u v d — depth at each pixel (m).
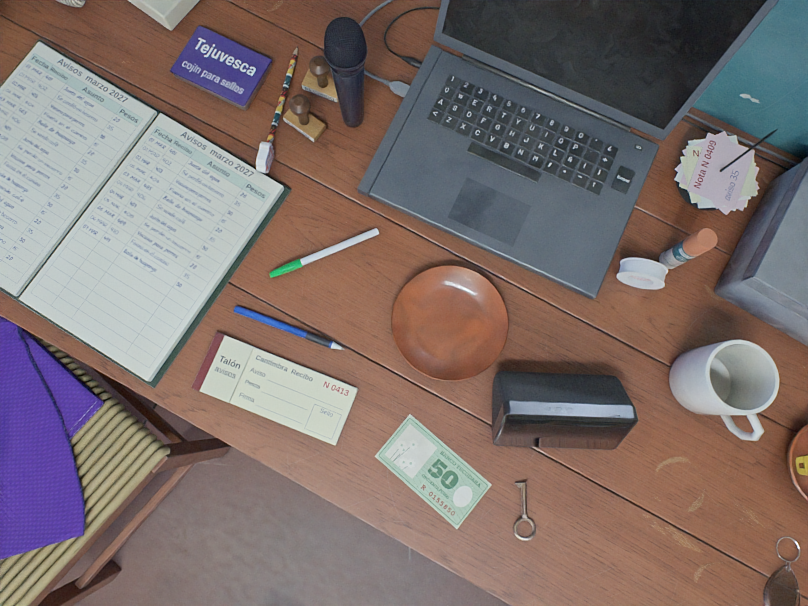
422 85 0.795
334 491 0.709
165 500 1.414
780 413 0.739
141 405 1.216
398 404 0.730
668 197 0.790
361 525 1.413
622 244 0.776
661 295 0.764
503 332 0.733
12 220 0.753
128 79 0.806
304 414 0.717
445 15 0.758
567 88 0.772
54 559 0.971
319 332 0.747
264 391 0.721
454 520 0.705
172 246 0.748
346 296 0.755
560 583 0.695
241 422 0.722
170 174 0.766
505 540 0.703
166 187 0.763
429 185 0.768
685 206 0.789
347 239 0.769
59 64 0.796
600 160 0.778
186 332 0.738
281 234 0.769
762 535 0.710
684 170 0.761
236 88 0.788
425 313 0.748
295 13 0.831
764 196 0.784
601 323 0.755
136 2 0.807
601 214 0.765
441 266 0.745
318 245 0.767
